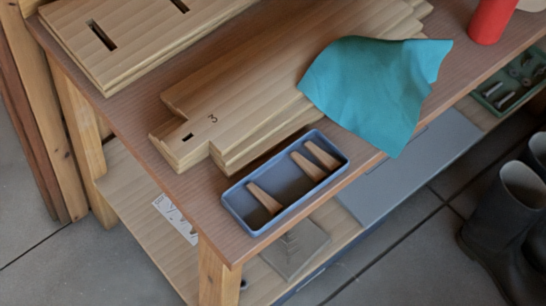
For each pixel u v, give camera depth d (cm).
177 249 169.7
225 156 115.1
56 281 198.4
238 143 115.8
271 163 116.6
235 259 108.9
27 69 148.1
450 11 132.5
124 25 130.6
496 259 187.5
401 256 197.4
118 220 205.4
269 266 166.4
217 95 119.6
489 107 184.7
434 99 122.5
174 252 169.4
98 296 195.5
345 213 172.5
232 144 114.5
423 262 196.2
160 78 127.6
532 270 187.6
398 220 203.0
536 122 217.9
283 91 119.4
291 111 119.0
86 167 177.2
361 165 116.4
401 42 109.2
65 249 203.3
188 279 165.7
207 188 115.6
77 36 129.8
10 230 207.2
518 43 127.9
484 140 215.4
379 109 116.9
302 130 120.5
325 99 120.5
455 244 198.4
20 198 212.5
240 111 117.7
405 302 190.6
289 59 122.9
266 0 136.1
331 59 121.3
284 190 114.4
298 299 192.4
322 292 193.1
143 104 124.8
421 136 180.7
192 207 113.9
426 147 179.0
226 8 131.6
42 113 161.7
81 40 129.3
